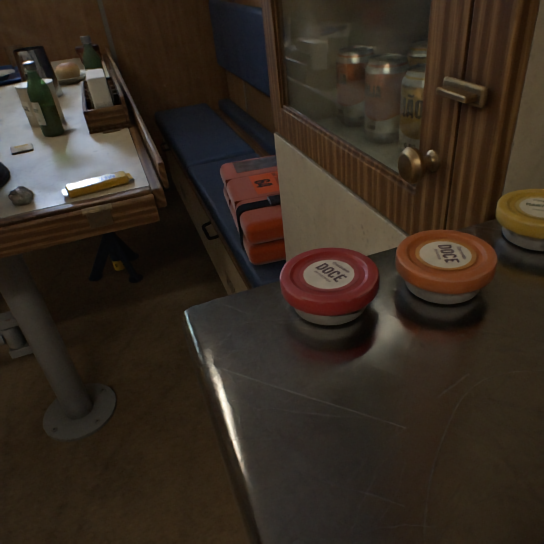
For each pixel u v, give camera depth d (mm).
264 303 302
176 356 1576
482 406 222
